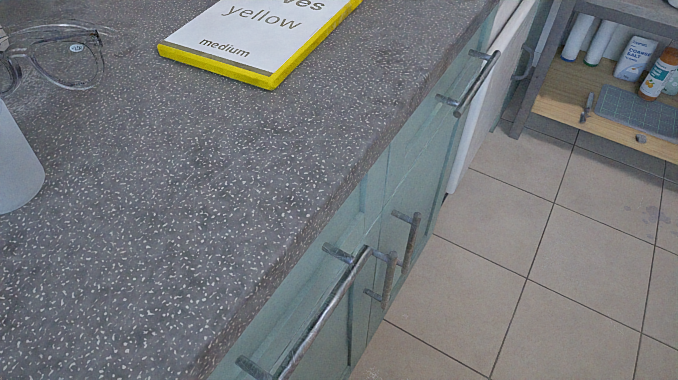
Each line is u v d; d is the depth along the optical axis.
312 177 0.285
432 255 1.269
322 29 0.386
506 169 1.493
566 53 1.639
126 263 0.243
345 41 0.395
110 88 0.353
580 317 1.133
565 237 1.304
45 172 0.291
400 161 0.525
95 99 0.344
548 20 1.730
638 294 1.173
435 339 1.103
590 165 1.502
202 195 0.275
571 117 1.437
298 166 0.291
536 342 1.092
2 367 0.203
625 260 1.246
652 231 1.312
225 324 0.221
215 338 0.217
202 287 0.233
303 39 0.372
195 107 0.335
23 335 0.214
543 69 1.345
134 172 0.290
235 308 0.225
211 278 0.236
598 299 1.166
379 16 0.426
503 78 1.103
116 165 0.294
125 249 0.249
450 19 0.421
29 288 0.232
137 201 0.273
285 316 0.403
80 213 0.267
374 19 0.422
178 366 0.205
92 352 0.209
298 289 0.414
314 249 0.406
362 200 0.466
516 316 1.140
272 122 0.321
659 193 1.414
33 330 0.216
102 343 0.212
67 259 0.244
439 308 1.159
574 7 1.175
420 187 0.768
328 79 0.356
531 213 1.366
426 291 1.193
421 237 1.082
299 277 0.402
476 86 0.551
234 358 0.345
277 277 0.255
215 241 0.252
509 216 1.360
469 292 1.189
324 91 0.346
